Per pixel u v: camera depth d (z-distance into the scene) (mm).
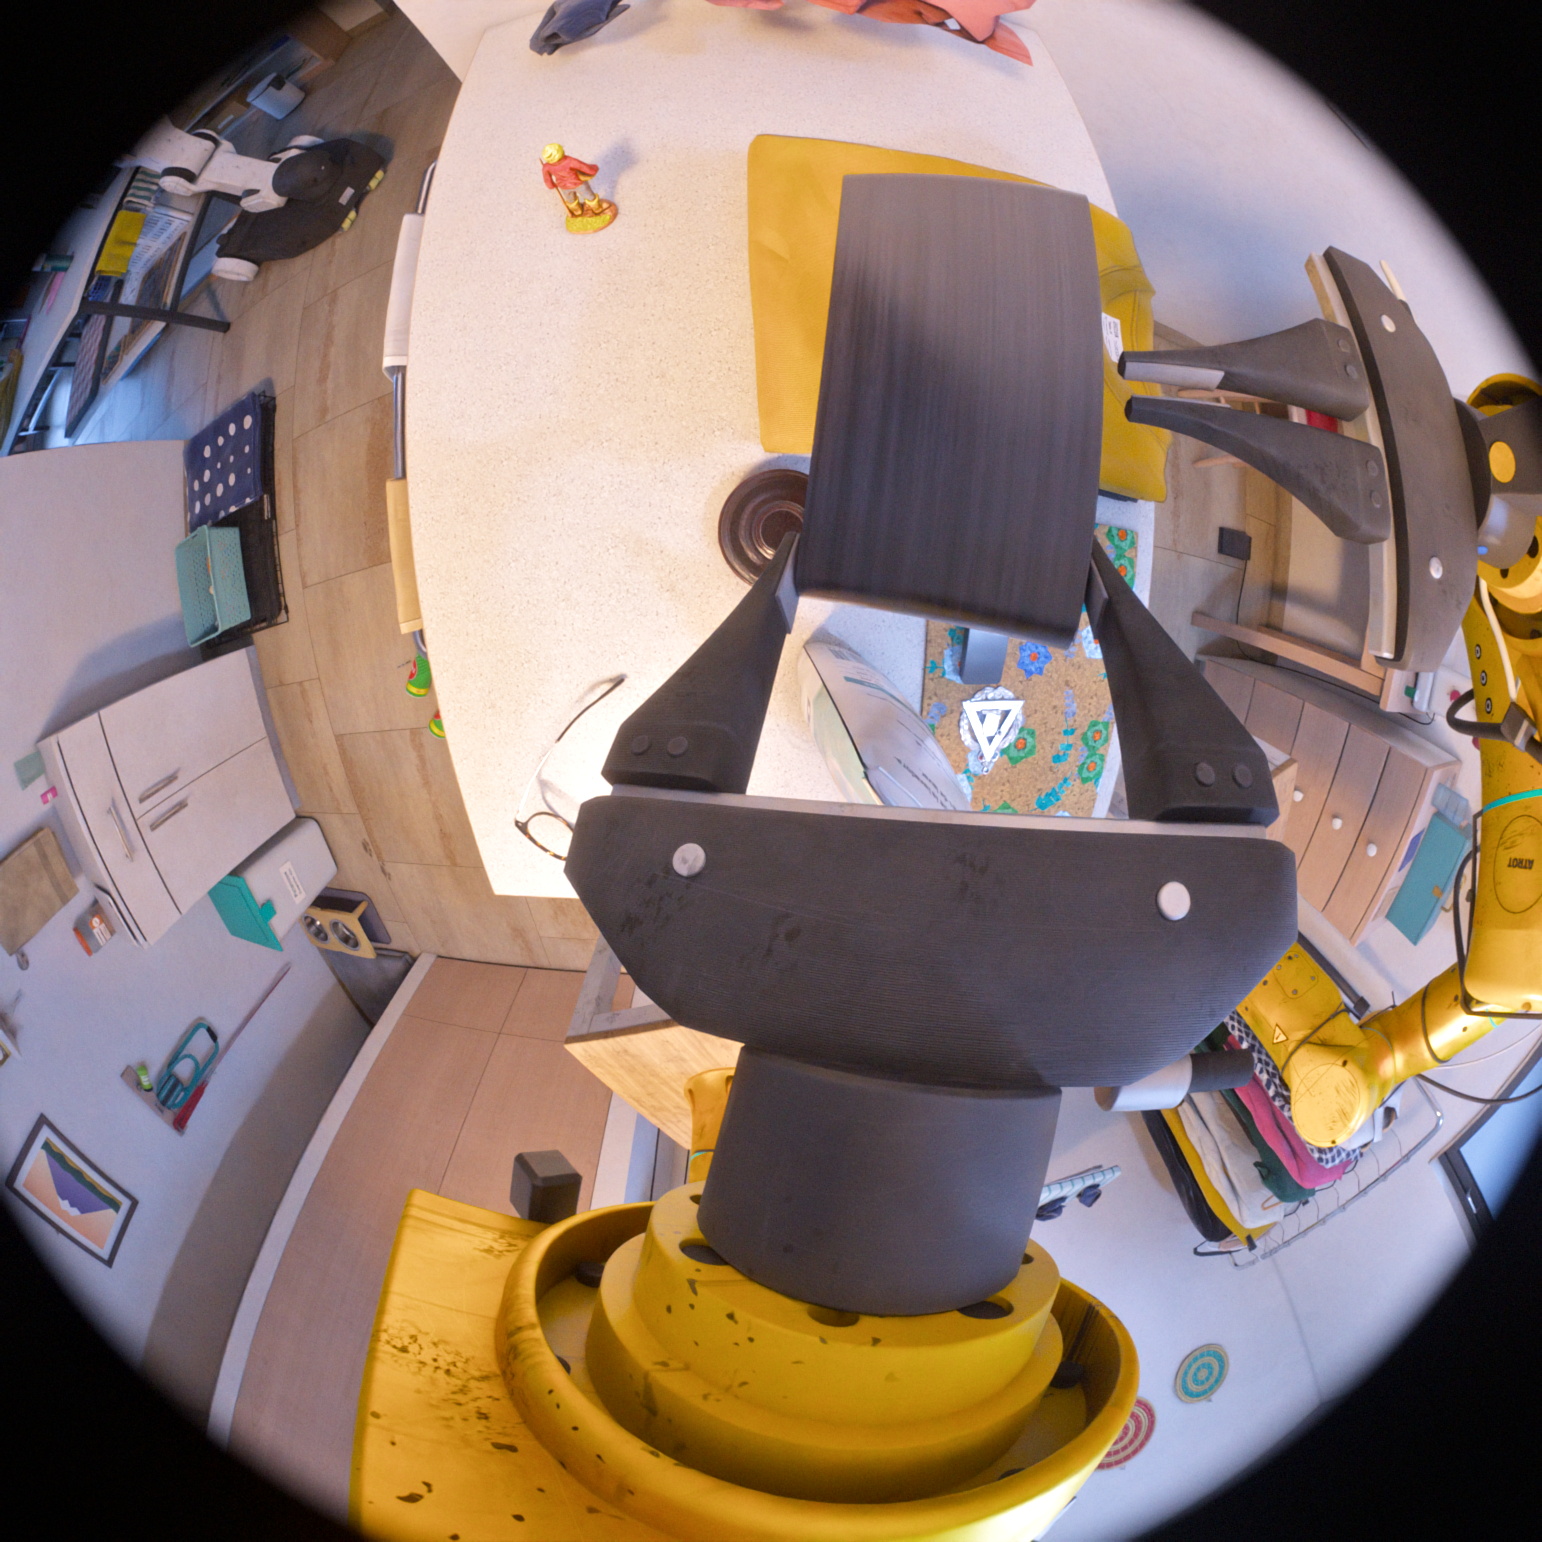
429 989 1449
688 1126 690
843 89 154
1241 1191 558
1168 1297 541
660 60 128
